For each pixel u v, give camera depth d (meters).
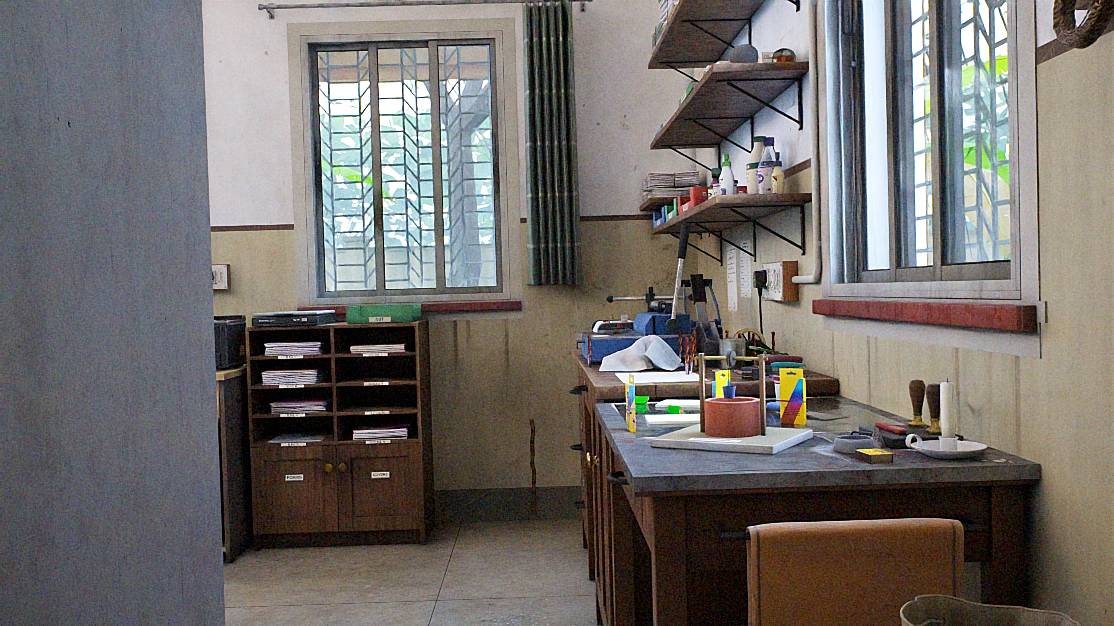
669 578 1.557
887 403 2.218
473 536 4.471
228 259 4.701
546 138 4.539
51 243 0.373
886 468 1.542
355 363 4.709
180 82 0.516
